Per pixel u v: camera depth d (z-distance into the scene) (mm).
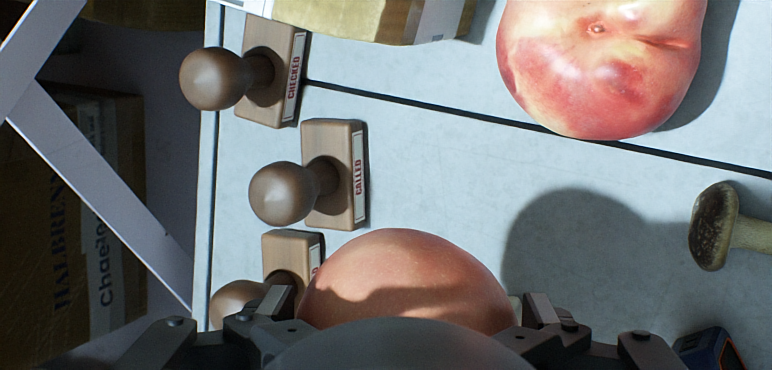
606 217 431
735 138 396
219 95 433
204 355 241
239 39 505
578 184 433
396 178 478
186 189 849
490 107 446
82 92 830
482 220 461
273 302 269
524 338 221
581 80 342
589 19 347
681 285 421
